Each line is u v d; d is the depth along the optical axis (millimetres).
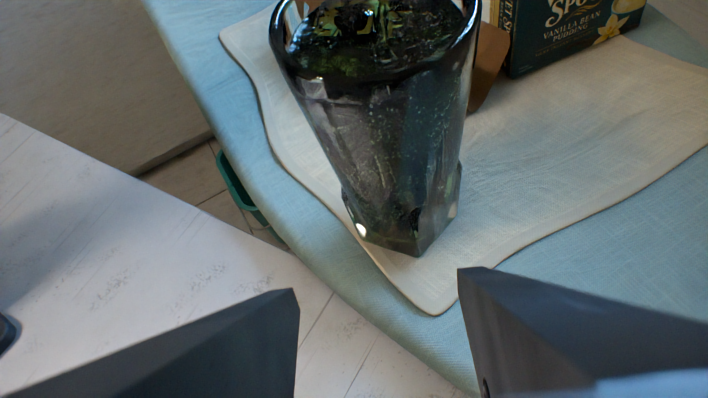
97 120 1362
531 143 327
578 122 329
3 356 355
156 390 59
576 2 324
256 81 415
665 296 257
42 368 343
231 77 429
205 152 1629
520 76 362
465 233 299
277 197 344
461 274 122
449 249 294
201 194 1529
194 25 486
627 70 346
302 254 321
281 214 336
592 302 68
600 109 332
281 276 348
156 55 1314
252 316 99
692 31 555
